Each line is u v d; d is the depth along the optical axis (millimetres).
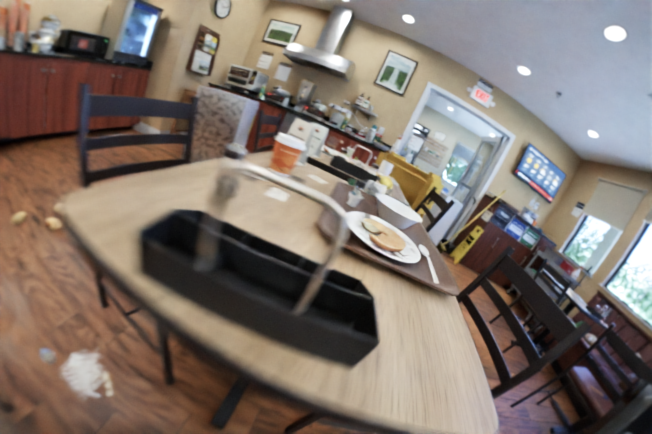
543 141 2323
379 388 166
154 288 167
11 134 922
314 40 2765
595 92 996
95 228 182
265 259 206
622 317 956
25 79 840
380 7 1978
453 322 296
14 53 646
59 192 979
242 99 1677
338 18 2378
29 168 948
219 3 1945
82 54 1333
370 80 2804
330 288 209
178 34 1897
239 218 326
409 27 2153
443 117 5342
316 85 3014
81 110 344
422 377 189
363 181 973
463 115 4429
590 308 982
